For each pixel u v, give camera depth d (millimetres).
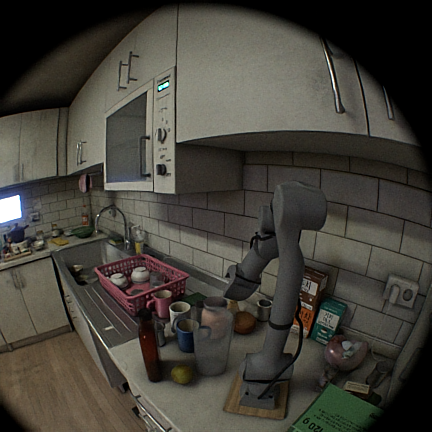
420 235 376
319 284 592
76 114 1353
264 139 484
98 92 965
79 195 2185
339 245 605
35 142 1444
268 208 504
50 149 1573
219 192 932
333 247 623
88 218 2184
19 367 1281
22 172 1420
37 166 1535
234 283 654
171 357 636
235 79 394
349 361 461
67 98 1588
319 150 528
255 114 394
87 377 1393
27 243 1665
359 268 563
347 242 582
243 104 405
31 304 1550
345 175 535
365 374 453
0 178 1298
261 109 379
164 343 689
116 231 1855
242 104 407
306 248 700
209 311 694
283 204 287
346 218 569
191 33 421
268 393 442
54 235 1970
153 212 1345
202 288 1065
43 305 1637
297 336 694
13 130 1237
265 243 546
